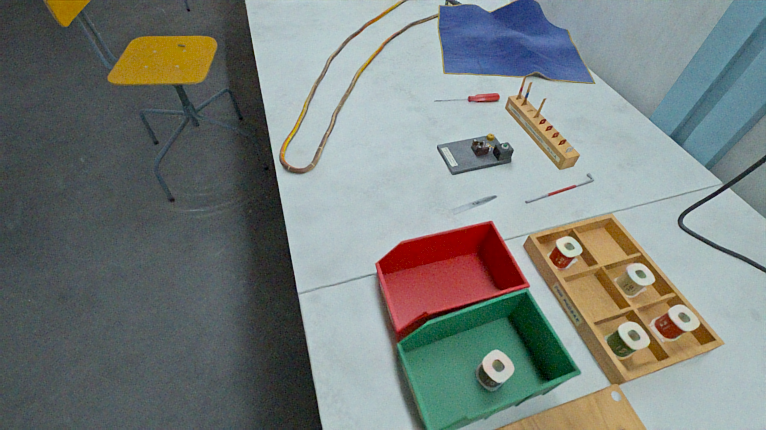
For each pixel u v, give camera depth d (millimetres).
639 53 817
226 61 2548
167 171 1890
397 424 420
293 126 739
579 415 419
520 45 928
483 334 486
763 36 595
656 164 704
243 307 1452
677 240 594
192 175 1879
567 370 409
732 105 642
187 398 1247
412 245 496
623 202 641
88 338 1359
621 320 501
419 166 680
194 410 1225
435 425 419
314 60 894
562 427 411
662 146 737
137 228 1667
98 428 1185
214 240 1641
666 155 721
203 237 1649
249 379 1290
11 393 1239
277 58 894
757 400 449
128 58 1534
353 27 1004
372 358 465
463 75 874
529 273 548
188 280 1517
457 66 895
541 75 885
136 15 2919
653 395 448
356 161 683
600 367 467
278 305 1462
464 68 889
